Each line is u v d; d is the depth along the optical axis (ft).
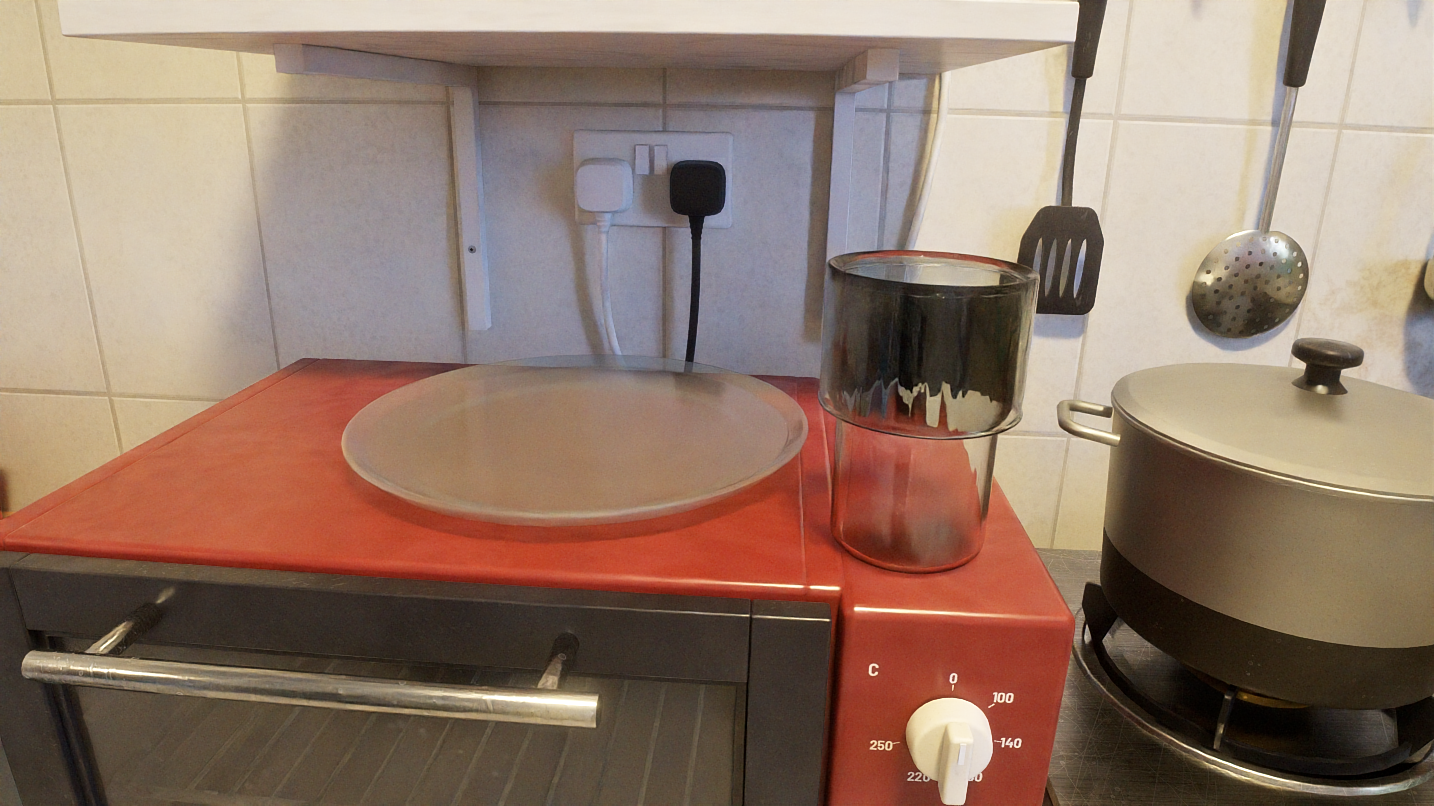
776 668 1.071
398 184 2.678
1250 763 1.696
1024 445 2.805
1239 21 2.373
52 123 2.689
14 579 1.114
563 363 2.824
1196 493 1.641
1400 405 1.686
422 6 1.339
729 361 2.784
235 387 2.931
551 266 2.727
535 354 2.821
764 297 2.712
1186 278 2.604
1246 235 2.492
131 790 1.327
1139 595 1.822
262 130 2.653
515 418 1.654
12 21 2.596
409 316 2.810
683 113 2.557
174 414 2.980
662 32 1.330
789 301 2.711
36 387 2.986
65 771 1.214
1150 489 1.748
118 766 1.375
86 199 2.760
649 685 1.955
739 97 2.532
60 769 1.213
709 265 2.692
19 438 3.056
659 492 1.351
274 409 1.674
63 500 1.272
